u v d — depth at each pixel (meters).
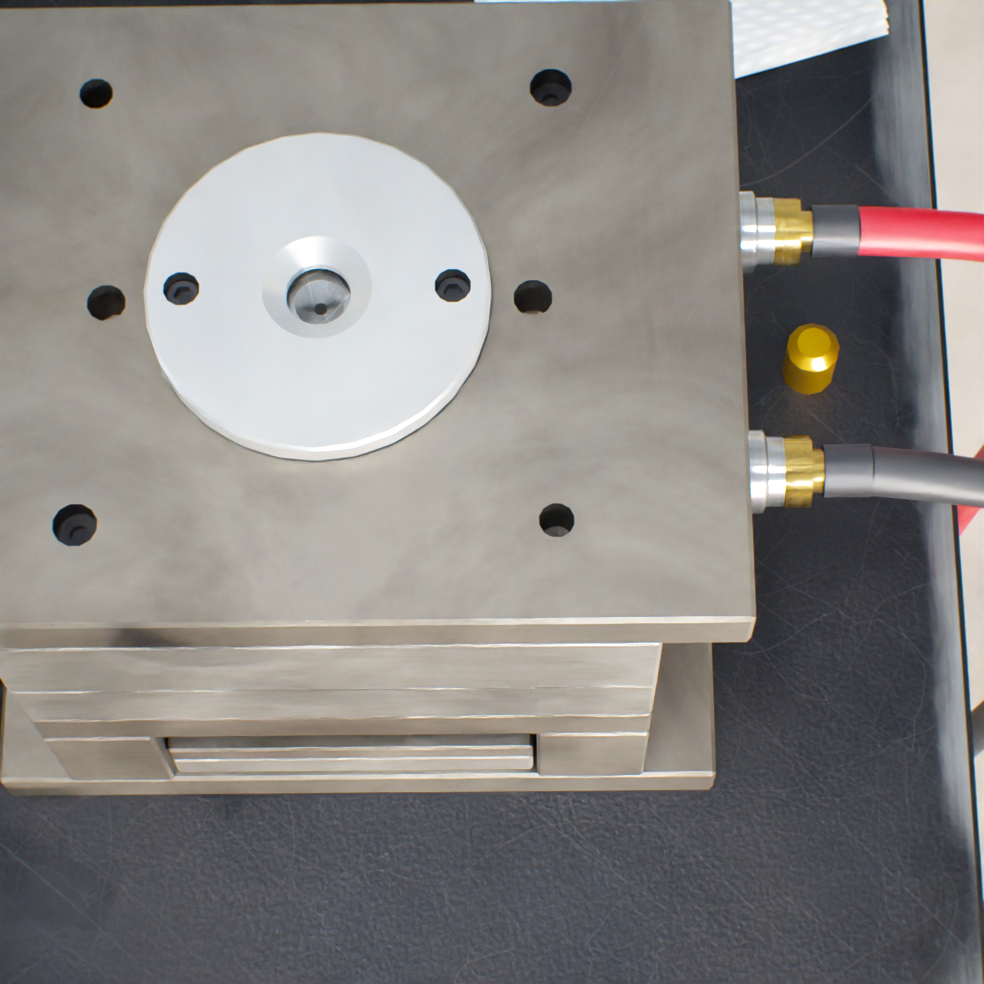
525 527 0.756
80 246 0.788
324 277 0.786
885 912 0.922
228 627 0.749
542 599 0.748
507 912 0.924
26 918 0.927
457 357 0.763
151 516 0.759
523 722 0.849
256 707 0.831
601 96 0.800
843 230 0.821
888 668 0.950
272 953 0.921
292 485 0.761
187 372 0.763
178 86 0.805
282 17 0.812
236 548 0.755
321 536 0.756
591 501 0.758
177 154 0.797
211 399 0.761
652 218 0.787
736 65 1.027
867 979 0.914
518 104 0.800
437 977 0.917
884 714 0.945
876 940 0.918
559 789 0.935
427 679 0.800
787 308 0.997
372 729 0.857
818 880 0.926
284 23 0.811
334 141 0.787
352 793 0.939
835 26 1.032
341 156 0.785
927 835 0.930
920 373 0.988
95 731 0.858
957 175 1.986
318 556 0.754
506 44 0.807
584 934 0.921
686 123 0.797
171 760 0.912
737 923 0.921
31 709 0.832
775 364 0.990
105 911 0.927
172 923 0.926
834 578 0.962
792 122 1.023
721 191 0.789
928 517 0.969
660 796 0.937
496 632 0.755
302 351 0.765
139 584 0.752
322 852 0.933
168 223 0.779
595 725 0.853
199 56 0.808
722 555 0.752
